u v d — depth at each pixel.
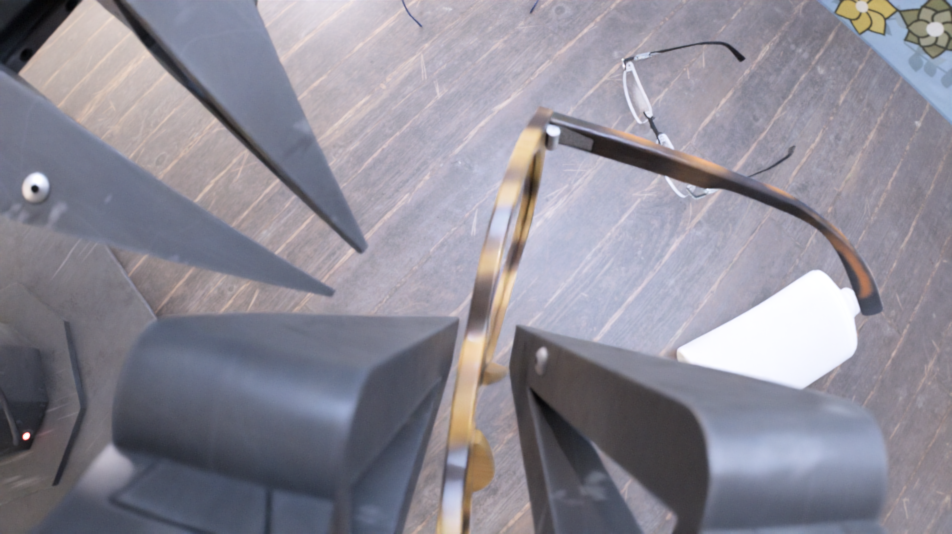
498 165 0.493
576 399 0.071
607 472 0.083
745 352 0.417
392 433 0.056
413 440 0.083
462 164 0.492
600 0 0.539
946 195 0.496
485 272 0.104
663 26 0.533
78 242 0.445
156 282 0.464
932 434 0.434
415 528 0.420
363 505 0.071
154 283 0.464
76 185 0.069
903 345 0.456
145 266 0.468
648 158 0.136
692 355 0.422
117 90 0.514
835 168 0.499
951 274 0.474
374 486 0.075
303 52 0.521
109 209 0.073
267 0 0.538
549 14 0.533
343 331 0.059
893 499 0.420
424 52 0.520
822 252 0.477
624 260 0.473
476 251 0.474
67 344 0.413
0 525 0.380
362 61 0.518
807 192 0.492
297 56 0.520
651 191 0.489
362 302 0.463
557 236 0.478
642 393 0.052
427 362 0.075
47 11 0.090
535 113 0.129
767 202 0.142
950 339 0.457
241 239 0.086
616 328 0.460
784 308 0.430
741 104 0.513
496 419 0.442
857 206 0.490
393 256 0.472
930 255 0.479
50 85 0.518
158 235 0.078
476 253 0.474
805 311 0.425
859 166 0.500
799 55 0.531
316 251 0.473
